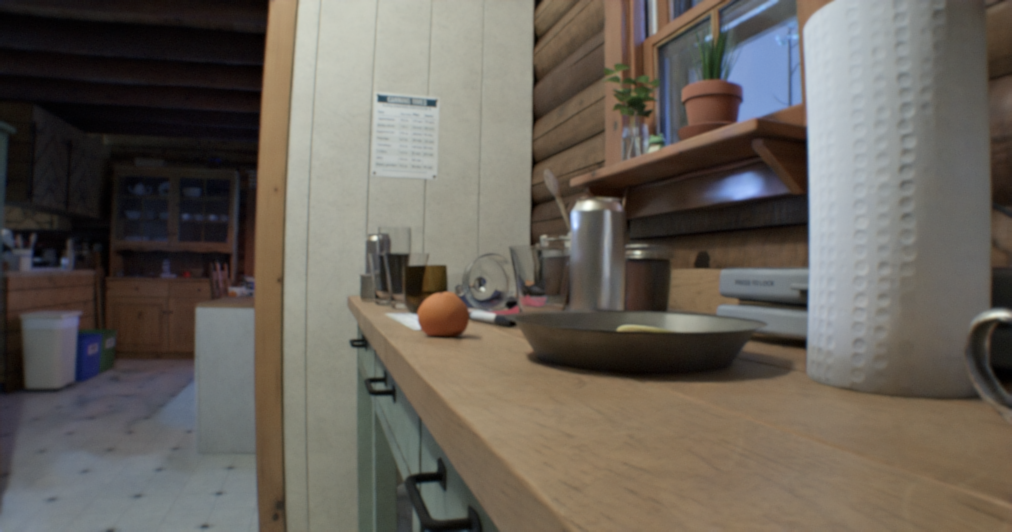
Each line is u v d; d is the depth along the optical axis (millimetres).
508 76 1967
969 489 188
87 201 5097
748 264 960
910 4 339
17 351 3832
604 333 429
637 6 1348
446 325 650
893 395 345
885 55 348
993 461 215
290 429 1744
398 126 1849
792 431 274
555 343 463
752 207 965
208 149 6038
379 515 1111
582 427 284
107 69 3500
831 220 383
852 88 365
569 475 214
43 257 5100
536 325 464
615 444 254
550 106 1883
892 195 346
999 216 573
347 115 1800
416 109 1867
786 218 887
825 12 383
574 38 1693
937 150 335
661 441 259
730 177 979
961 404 321
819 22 390
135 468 2487
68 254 4871
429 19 1880
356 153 1809
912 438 251
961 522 160
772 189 880
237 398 2816
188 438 3007
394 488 1121
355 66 1806
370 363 1225
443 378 410
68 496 2117
